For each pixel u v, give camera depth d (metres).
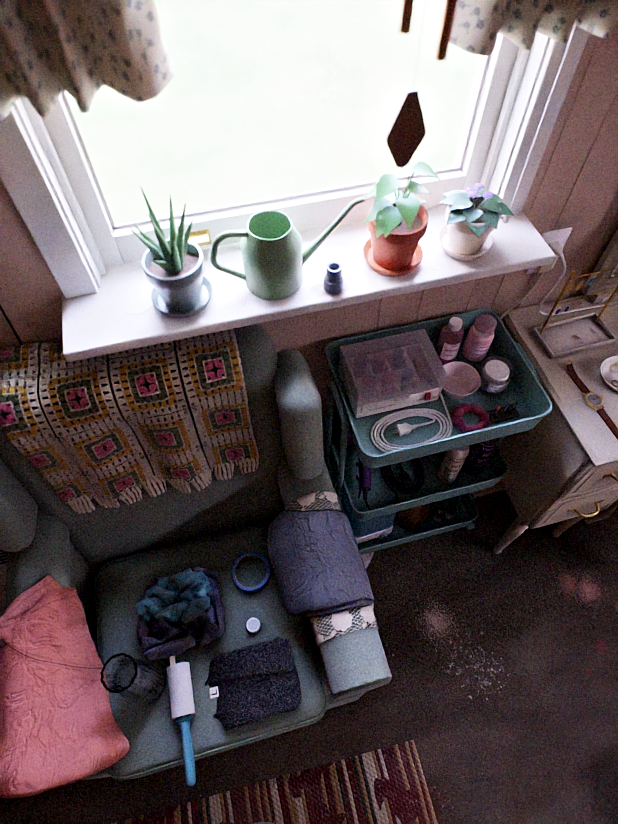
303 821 1.384
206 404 1.012
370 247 1.007
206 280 0.948
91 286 0.936
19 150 0.722
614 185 1.085
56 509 1.157
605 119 0.946
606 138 0.982
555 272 1.269
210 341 0.990
